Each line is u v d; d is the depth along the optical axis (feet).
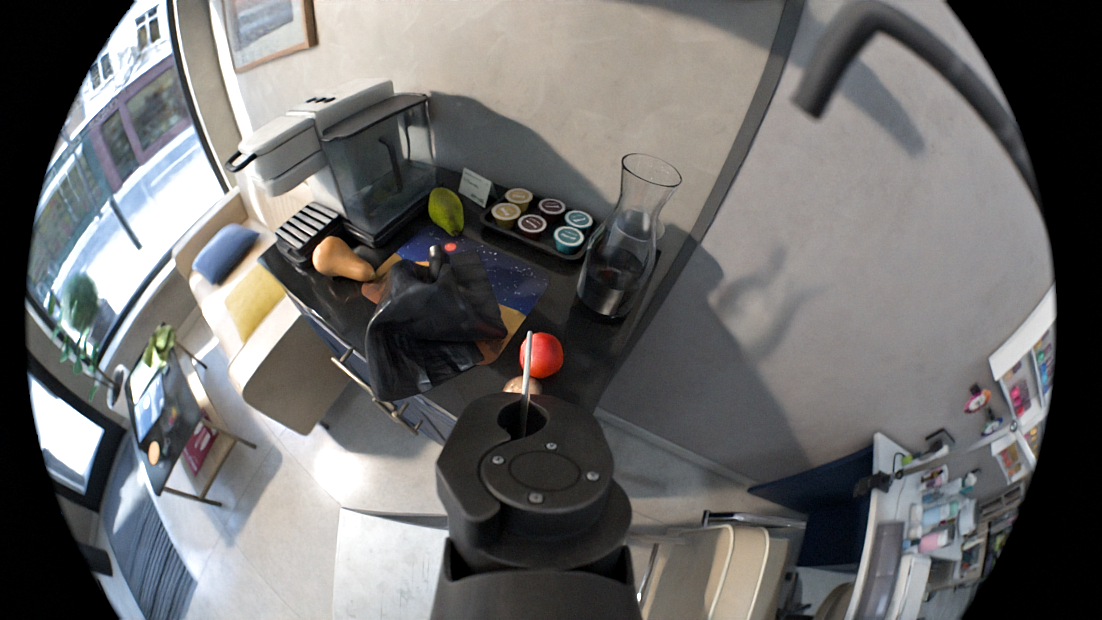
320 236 1.575
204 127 2.781
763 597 1.683
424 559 0.965
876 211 0.946
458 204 1.699
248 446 3.129
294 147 1.109
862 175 0.895
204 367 3.696
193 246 3.173
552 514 0.258
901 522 0.994
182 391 2.237
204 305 2.975
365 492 3.341
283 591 2.212
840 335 1.551
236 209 3.803
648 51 1.097
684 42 0.979
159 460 1.639
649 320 2.464
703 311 2.127
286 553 2.569
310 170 1.271
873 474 1.528
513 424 0.547
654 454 4.019
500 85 1.579
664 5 0.873
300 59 1.860
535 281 1.647
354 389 4.114
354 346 1.357
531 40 1.282
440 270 1.351
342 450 3.594
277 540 2.634
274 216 3.343
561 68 1.358
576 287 1.657
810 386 1.993
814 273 1.428
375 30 1.471
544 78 1.443
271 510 2.855
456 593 0.198
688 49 0.997
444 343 1.387
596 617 0.167
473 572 0.252
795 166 1.117
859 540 2.012
